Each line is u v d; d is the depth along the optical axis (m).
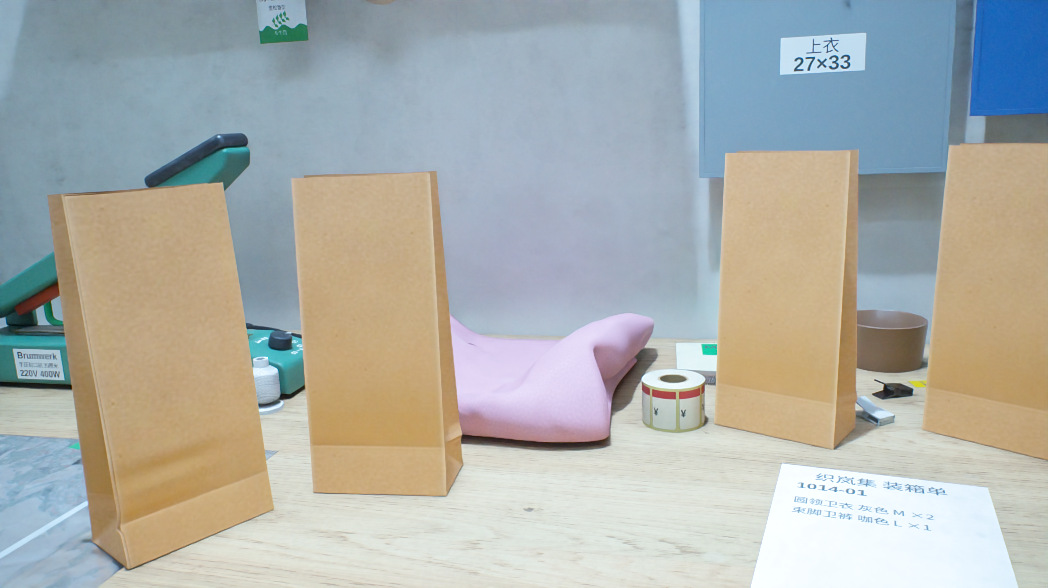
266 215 1.156
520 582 0.506
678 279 1.035
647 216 1.028
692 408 0.733
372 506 0.617
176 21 1.125
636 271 1.046
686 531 0.560
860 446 0.688
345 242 0.610
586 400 0.702
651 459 0.680
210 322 0.575
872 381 0.851
